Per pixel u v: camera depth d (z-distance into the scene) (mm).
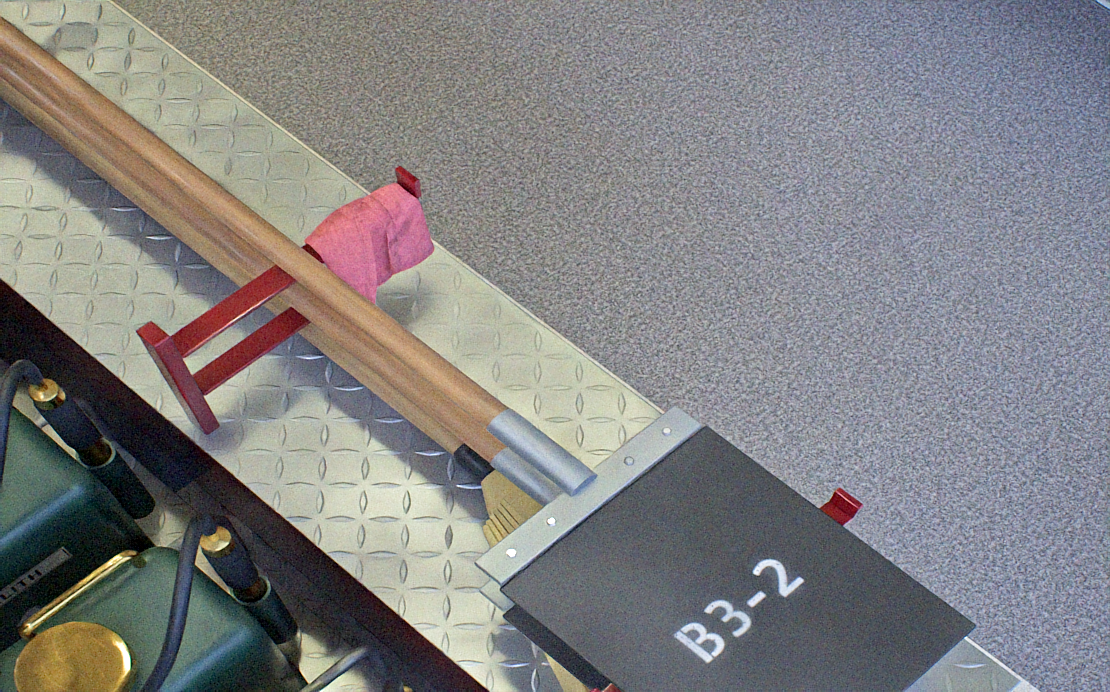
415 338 1607
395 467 1798
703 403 3107
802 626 1488
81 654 1616
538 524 1530
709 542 1526
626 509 1542
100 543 1862
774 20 3542
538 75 3473
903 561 2956
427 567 1743
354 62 3490
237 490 1926
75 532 1793
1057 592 2928
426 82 3465
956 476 3035
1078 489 3022
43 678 1604
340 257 1685
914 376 3133
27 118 2002
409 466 1799
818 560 1518
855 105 3435
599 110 3430
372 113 3427
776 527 1533
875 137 3396
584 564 1516
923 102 3438
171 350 1601
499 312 1890
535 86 3460
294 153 1996
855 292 3221
